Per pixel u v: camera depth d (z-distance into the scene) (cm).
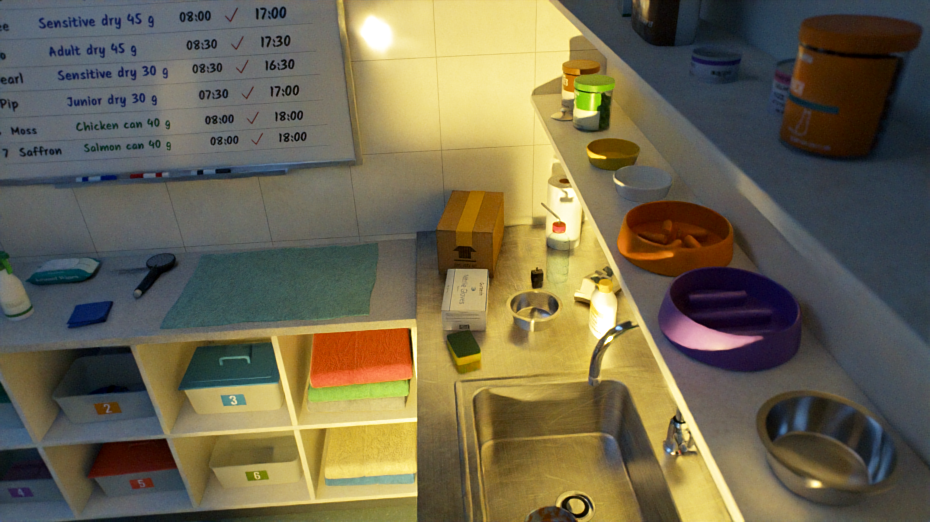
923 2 70.9
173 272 213.0
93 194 211.2
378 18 188.8
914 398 76.0
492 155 213.5
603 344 121.2
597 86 163.7
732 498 71.8
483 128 208.5
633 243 112.9
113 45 186.5
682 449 130.2
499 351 168.4
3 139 198.6
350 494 227.3
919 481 72.8
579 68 177.8
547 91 203.5
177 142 202.8
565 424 163.8
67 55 187.0
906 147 68.6
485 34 193.2
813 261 53.1
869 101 62.3
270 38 188.4
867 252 50.8
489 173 216.8
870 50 59.7
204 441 233.7
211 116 199.3
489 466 157.6
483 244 192.3
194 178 204.3
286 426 206.9
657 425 144.1
